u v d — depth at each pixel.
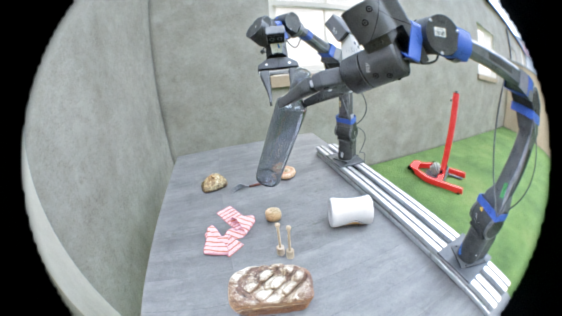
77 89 0.477
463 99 2.796
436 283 0.387
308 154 1.113
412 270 0.441
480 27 2.485
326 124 2.163
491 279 0.299
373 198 0.708
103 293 0.413
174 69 1.530
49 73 0.287
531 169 1.906
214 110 1.773
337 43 2.011
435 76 2.402
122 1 0.739
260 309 0.354
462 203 1.694
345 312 0.376
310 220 0.663
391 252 0.508
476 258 0.348
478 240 0.333
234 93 1.772
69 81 0.419
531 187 1.546
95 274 0.416
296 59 1.962
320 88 0.292
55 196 0.332
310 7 1.770
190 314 0.376
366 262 0.492
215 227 0.653
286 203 0.753
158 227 0.647
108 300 0.420
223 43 1.576
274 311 0.369
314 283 0.455
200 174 0.987
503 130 3.630
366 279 0.446
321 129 2.168
